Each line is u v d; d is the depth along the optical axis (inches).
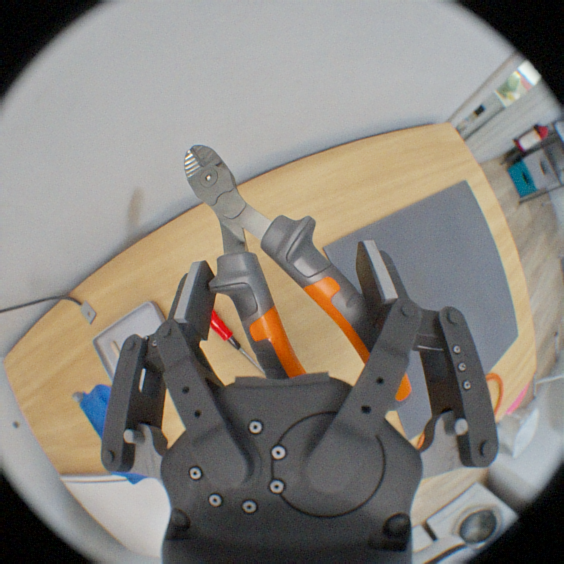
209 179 4.27
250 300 4.08
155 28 2.38
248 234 11.01
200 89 5.10
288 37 4.14
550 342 43.22
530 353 11.36
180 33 2.87
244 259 4.05
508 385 11.15
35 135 2.75
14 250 5.19
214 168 4.17
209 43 3.56
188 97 5.19
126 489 9.21
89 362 10.34
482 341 11.04
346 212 11.23
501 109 24.10
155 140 6.21
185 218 10.94
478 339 11.04
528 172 36.57
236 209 4.22
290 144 10.68
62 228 6.75
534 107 13.98
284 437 2.14
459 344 2.35
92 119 3.82
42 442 9.56
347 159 11.40
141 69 3.36
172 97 4.87
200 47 3.58
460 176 11.71
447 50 4.88
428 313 2.96
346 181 11.32
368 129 11.86
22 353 10.00
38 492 6.07
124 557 7.77
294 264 3.98
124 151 5.78
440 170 11.65
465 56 5.07
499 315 11.19
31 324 11.06
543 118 16.10
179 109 5.48
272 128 8.76
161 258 10.81
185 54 3.60
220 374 10.63
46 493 6.83
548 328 43.36
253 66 4.99
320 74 6.22
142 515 9.07
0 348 9.33
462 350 2.29
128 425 2.38
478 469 40.09
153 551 8.68
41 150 3.30
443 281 11.10
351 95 8.02
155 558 10.58
